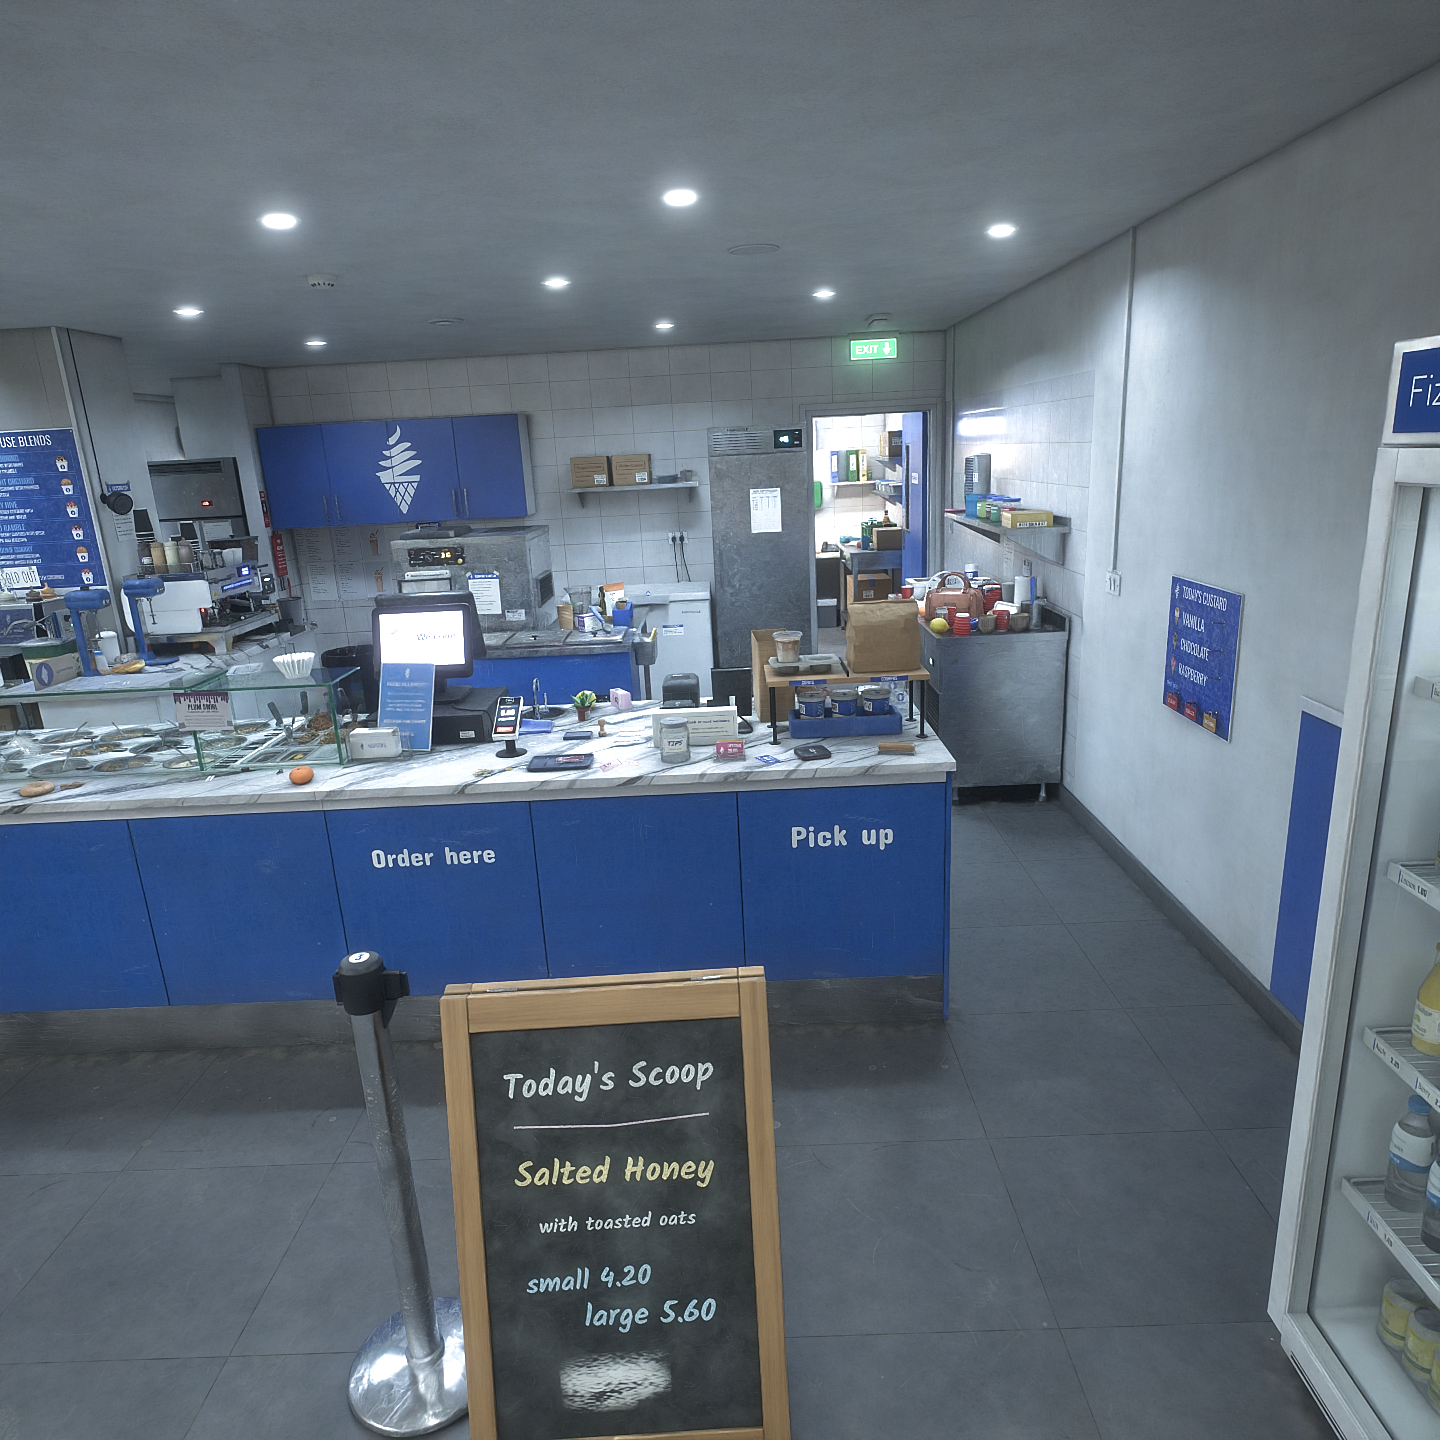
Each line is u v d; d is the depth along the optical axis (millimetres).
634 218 3268
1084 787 4713
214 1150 2788
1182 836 3681
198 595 5232
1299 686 2867
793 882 3094
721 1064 1633
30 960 3190
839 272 4515
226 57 1838
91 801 2990
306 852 3079
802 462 6752
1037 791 5233
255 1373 2090
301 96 2049
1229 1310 2117
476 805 3031
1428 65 2220
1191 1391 1944
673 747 3034
